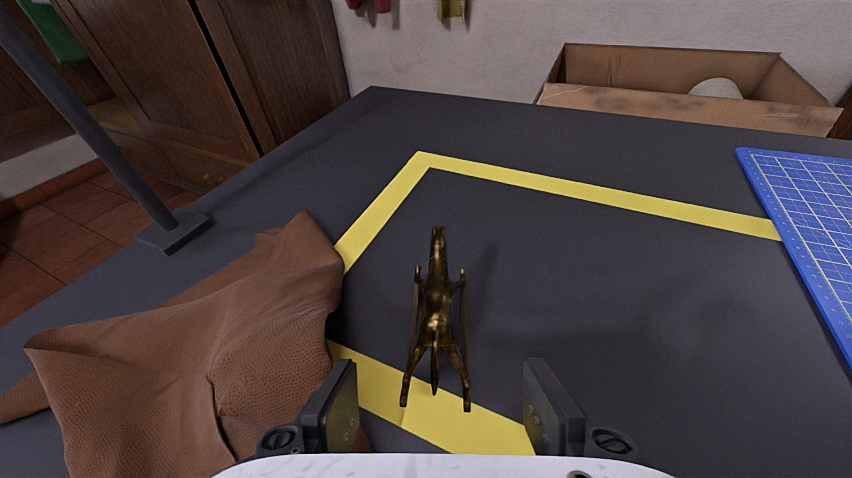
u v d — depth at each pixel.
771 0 0.783
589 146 0.471
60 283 1.365
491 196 0.397
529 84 1.155
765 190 0.371
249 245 0.357
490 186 0.412
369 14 1.248
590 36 0.987
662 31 0.907
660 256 0.313
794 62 0.833
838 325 0.249
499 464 0.060
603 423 0.213
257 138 1.156
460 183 0.421
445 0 1.091
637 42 0.946
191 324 0.270
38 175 1.795
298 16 1.166
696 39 0.887
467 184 0.418
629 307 0.274
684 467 0.194
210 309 0.273
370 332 0.271
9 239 1.604
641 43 0.944
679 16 0.872
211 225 0.386
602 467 0.059
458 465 0.060
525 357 0.248
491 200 0.391
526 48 1.085
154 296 0.312
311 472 0.060
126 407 0.231
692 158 0.433
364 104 0.634
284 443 0.088
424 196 0.405
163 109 1.289
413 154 0.482
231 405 0.177
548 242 0.335
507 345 0.256
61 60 1.537
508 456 0.062
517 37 1.076
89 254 1.488
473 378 0.239
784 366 0.233
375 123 0.568
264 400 0.174
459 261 0.323
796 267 0.295
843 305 0.261
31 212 1.760
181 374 0.247
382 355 0.256
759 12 0.804
